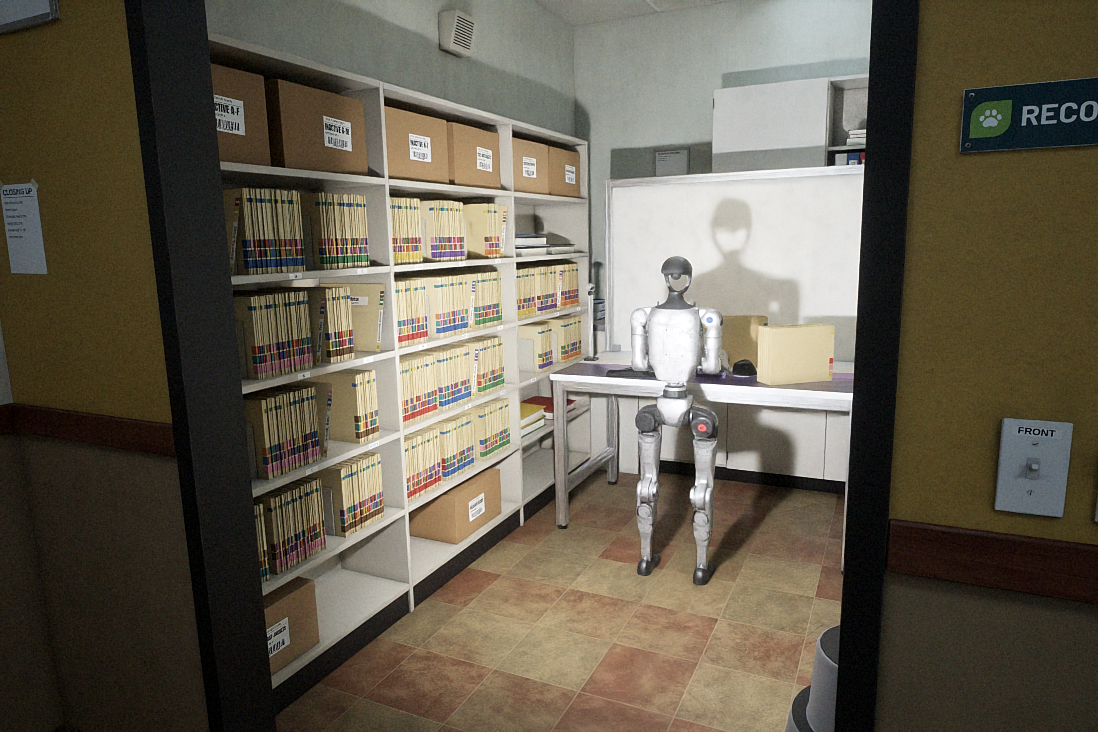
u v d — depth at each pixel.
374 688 2.289
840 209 3.432
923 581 0.920
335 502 2.424
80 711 1.870
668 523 3.557
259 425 2.091
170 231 1.411
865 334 0.890
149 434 1.529
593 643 2.516
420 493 2.809
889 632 0.949
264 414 2.084
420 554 2.989
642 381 3.196
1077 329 0.804
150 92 1.359
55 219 1.569
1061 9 0.763
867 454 0.912
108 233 1.499
